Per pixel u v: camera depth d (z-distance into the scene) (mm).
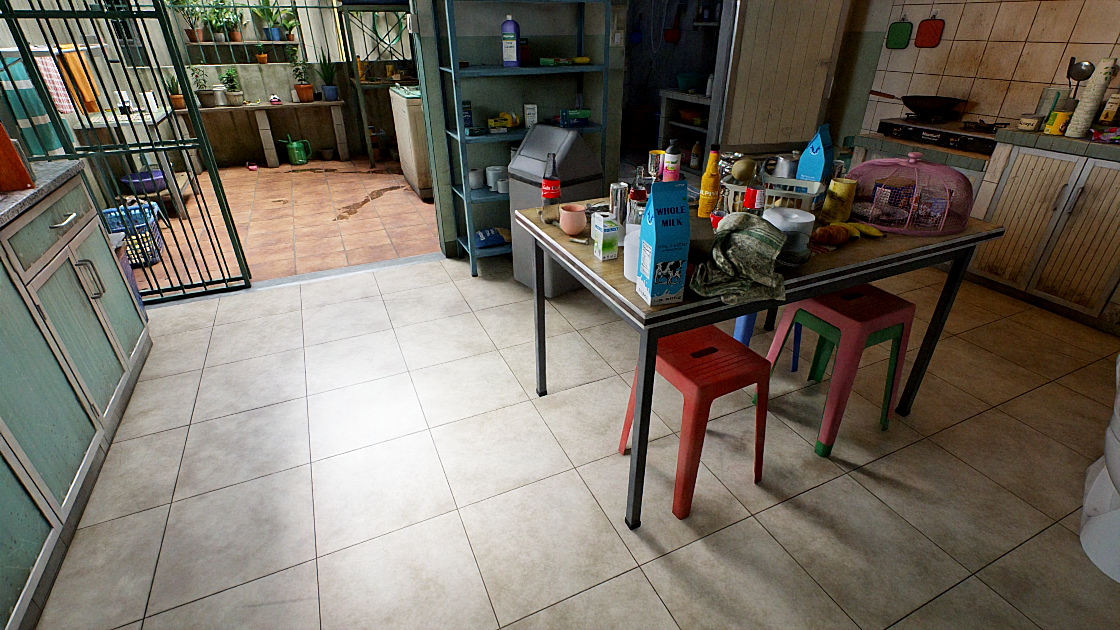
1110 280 2421
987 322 2591
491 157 3159
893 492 1656
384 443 1858
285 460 1787
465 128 2794
